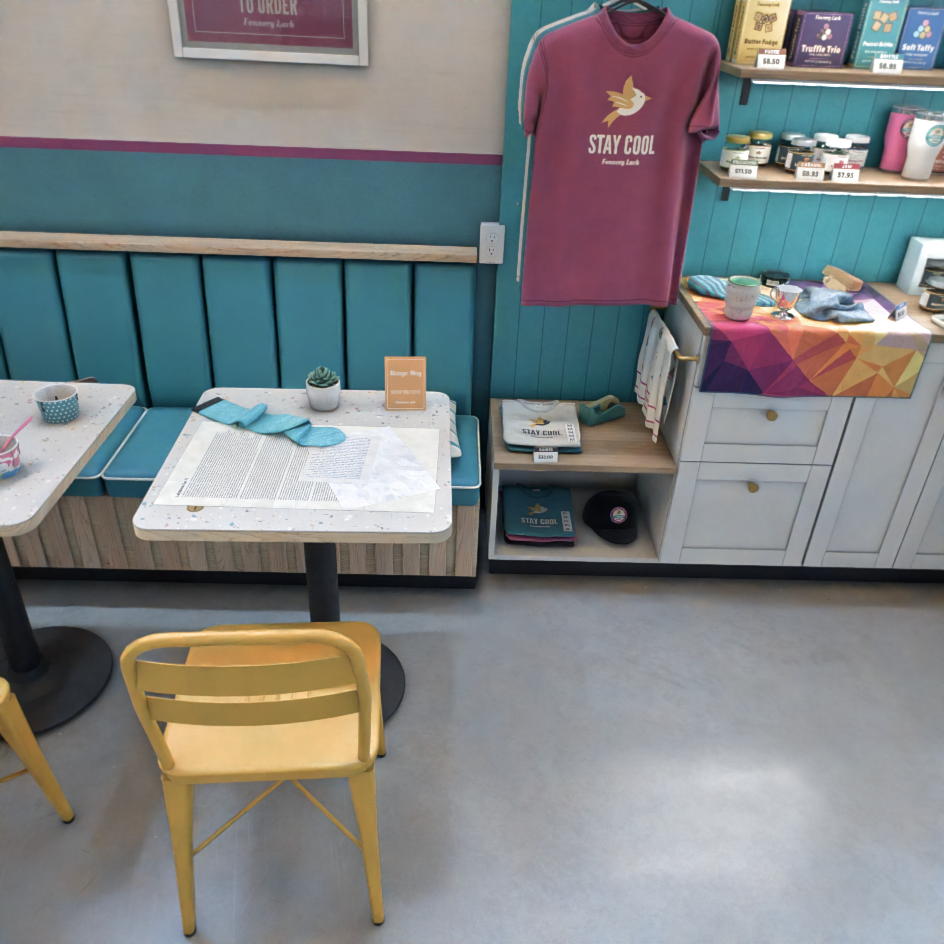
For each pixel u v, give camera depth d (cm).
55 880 172.6
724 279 249.9
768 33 205.2
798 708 221.6
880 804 196.4
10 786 191.7
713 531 252.0
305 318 249.6
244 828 184.6
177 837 152.0
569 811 191.6
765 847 185.5
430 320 250.5
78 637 231.1
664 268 218.1
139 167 235.8
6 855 177.0
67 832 182.2
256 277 243.9
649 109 196.9
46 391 190.9
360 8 213.5
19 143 232.0
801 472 240.2
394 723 212.0
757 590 264.1
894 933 169.7
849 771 204.4
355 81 224.6
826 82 202.9
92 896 170.0
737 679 230.0
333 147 233.6
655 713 218.2
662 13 187.8
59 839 180.6
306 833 184.2
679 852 183.6
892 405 229.6
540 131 198.3
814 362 219.8
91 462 230.8
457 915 169.4
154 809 187.9
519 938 165.9
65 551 242.0
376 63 222.4
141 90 225.2
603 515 266.8
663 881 177.6
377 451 182.4
